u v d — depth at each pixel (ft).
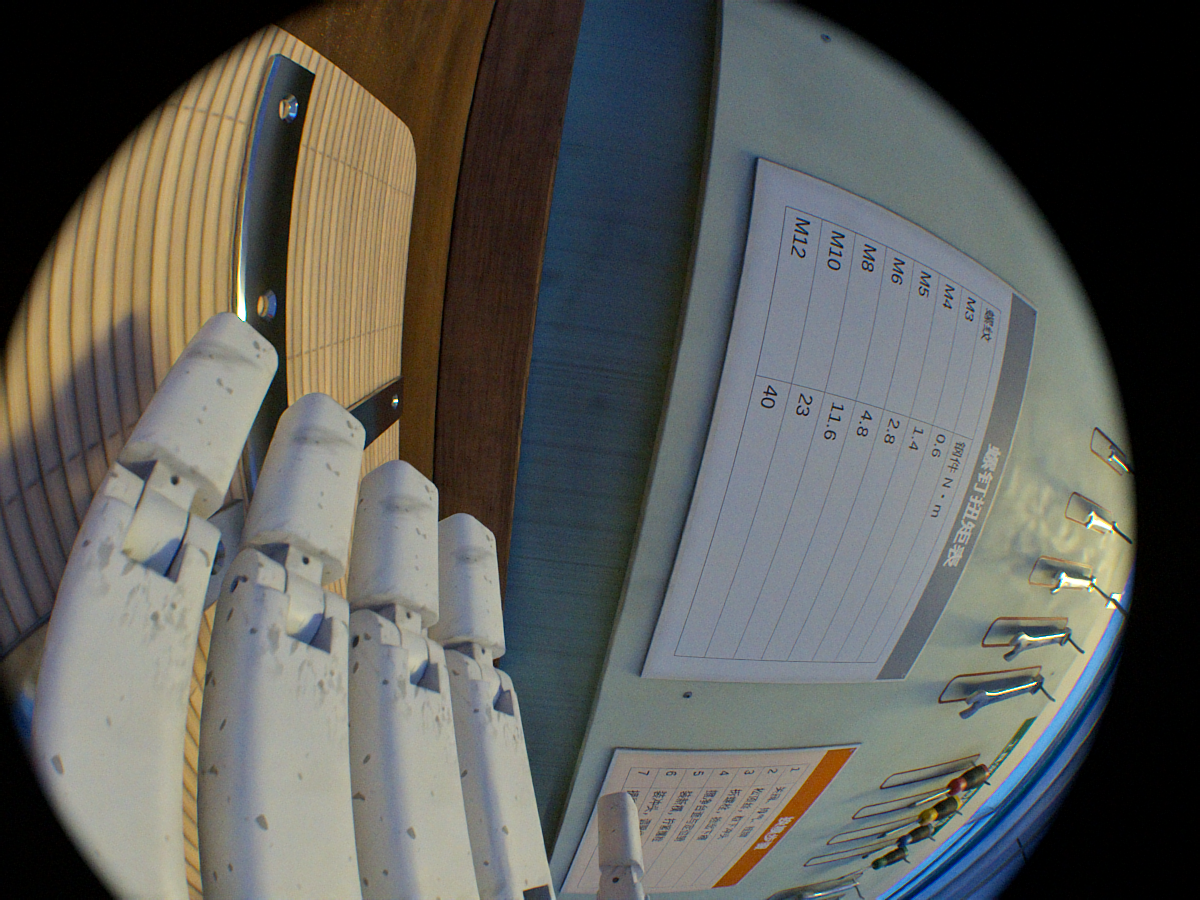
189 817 0.241
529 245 0.875
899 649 1.260
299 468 0.193
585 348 1.031
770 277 0.831
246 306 0.272
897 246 0.768
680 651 1.240
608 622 1.357
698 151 0.819
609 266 0.949
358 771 0.170
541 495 1.188
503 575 1.215
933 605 1.186
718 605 1.174
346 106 0.308
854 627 1.214
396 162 0.471
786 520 1.068
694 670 1.272
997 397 0.897
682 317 0.901
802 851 1.900
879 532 1.078
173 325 0.212
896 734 1.479
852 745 1.472
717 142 0.719
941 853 3.615
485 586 0.303
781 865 1.964
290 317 0.351
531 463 1.152
